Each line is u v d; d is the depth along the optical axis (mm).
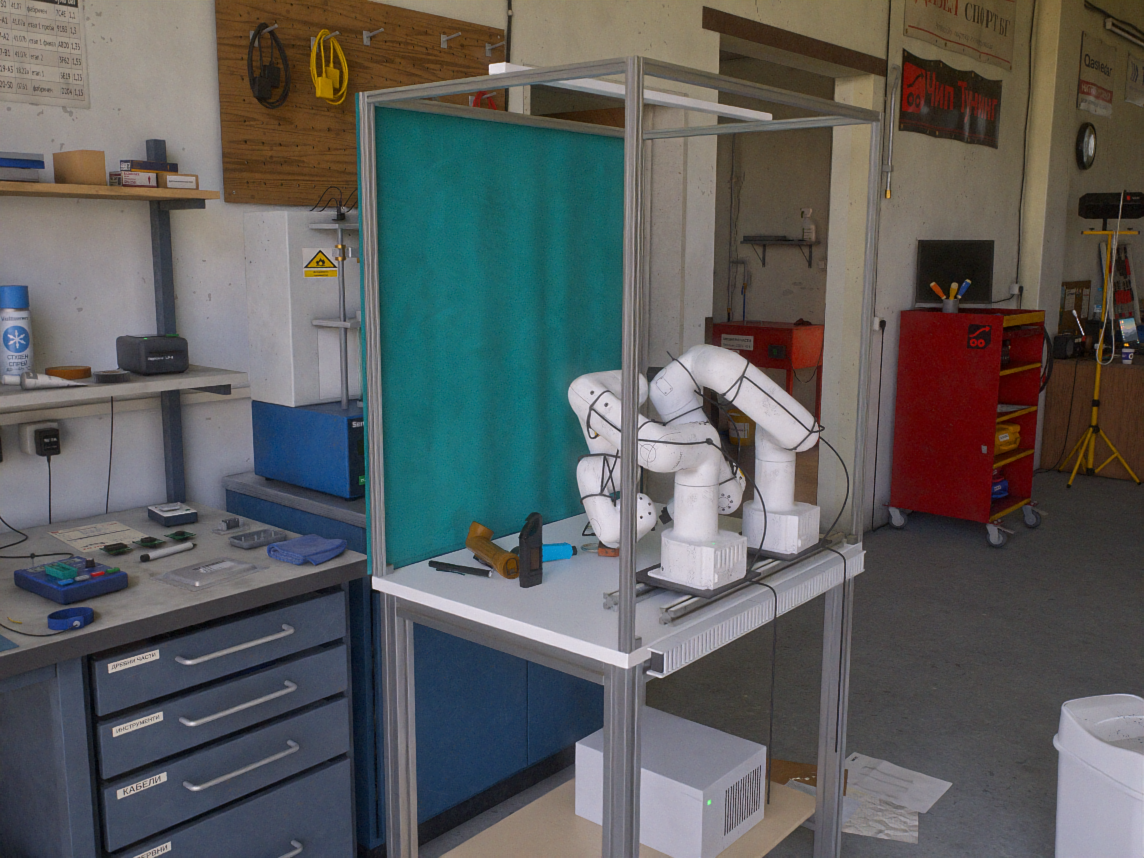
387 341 2033
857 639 4087
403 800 2113
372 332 1969
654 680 3693
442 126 2082
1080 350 7195
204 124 2595
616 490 2054
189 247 2602
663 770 2224
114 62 2416
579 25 3547
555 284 2389
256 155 2690
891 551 5268
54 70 2320
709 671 3773
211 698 1962
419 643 2506
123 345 2357
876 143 2164
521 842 2263
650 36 3831
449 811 2731
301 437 2518
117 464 2528
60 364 2402
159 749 1895
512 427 2336
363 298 1981
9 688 1687
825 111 1998
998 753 3172
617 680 1717
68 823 1784
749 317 8406
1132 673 3773
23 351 2193
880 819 2802
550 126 2281
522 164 2264
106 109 2415
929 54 5552
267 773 2074
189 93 2558
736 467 2043
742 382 1959
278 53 2704
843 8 4835
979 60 6032
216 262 2660
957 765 3098
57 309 2384
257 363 2604
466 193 2148
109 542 2253
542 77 1636
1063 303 7597
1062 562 5097
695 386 2057
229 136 2629
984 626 4233
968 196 6144
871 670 3789
